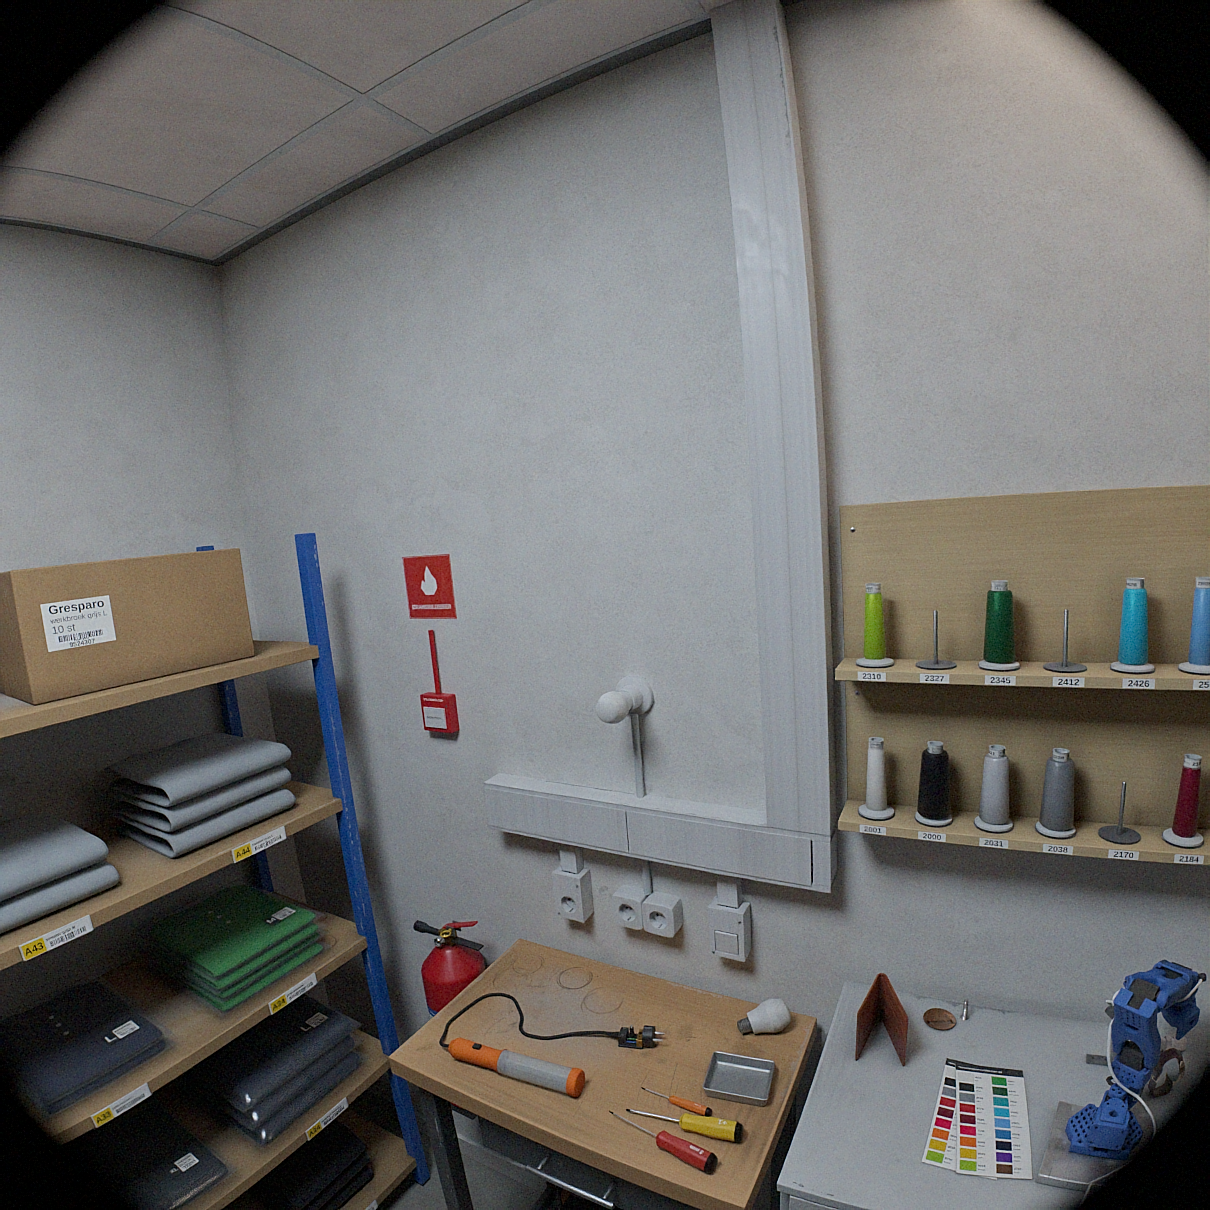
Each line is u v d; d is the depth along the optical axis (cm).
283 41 91.9
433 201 134.7
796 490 102.6
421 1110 192.3
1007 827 93.3
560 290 123.6
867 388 100.4
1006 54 81.2
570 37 100.8
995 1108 82.2
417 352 143.1
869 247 96.5
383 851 176.8
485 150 126.5
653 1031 116.4
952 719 100.7
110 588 115.1
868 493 103.0
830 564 107.6
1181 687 77.6
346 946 156.9
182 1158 123.6
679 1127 97.8
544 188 121.6
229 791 137.8
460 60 104.1
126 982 141.7
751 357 102.6
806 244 97.2
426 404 144.2
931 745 97.8
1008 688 96.0
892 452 100.2
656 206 111.7
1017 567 93.0
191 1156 124.6
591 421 124.9
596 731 135.9
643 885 134.2
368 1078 158.8
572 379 125.5
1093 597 88.5
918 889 108.5
